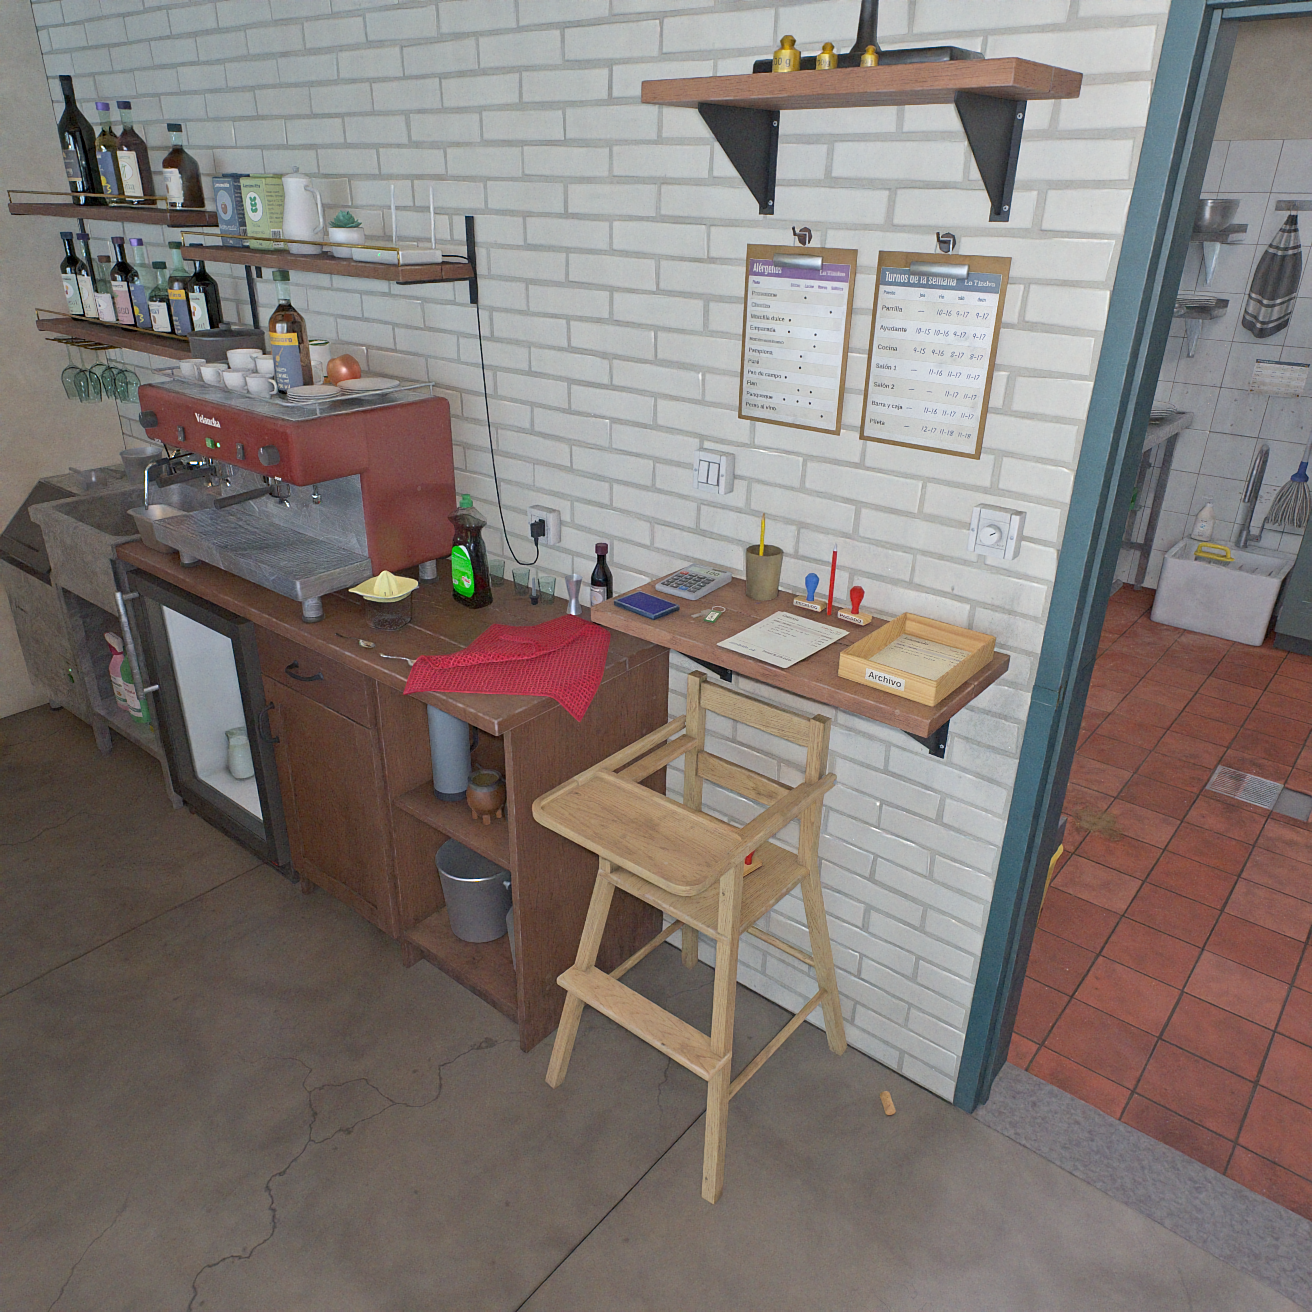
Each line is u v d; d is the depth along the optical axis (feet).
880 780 6.839
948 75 4.386
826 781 6.445
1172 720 12.748
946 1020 7.143
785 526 6.665
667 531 7.338
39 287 11.401
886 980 7.377
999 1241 6.406
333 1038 7.831
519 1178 6.754
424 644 7.374
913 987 7.236
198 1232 6.387
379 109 7.848
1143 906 9.422
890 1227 6.477
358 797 8.029
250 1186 6.678
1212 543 15.850
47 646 11.631
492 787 7.397
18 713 12.495
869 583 6.401
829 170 5.719
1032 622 5.797
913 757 6.605
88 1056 7.648
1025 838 6.266
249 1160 6.856
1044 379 5.331
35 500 11.606
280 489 7.690
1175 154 4.680
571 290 7.200
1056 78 4.547
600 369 7.255
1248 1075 7.648
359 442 7.414
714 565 7.173
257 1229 6.408
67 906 9.210
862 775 6.922
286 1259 6.235
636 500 7.442
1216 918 9.289
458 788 7.766
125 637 9.255
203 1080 7.456
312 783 8.465
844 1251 6.327
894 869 7.008
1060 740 6.062
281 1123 7.125
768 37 5.696
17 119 10.815
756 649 5.916
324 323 9.173
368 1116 7.185
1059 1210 6.607
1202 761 11.838
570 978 6.981
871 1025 7.614
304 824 8.816
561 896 7.481
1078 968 8.656
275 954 8.670
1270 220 14.379
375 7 7.544
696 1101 7.339
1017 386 5.430
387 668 7.002
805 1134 7.097
